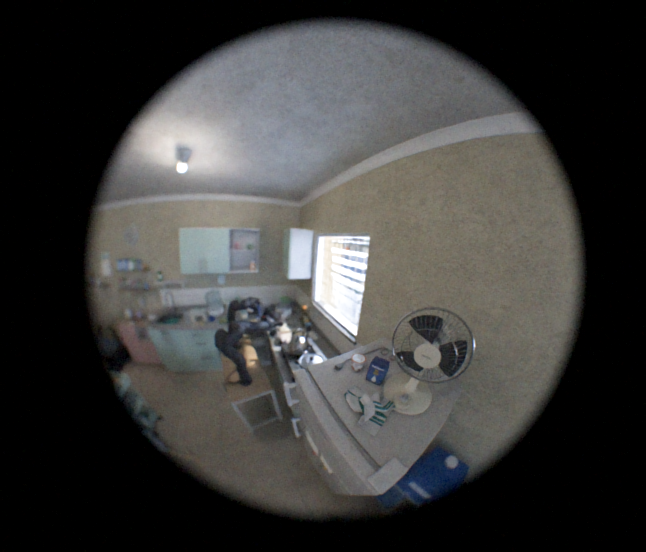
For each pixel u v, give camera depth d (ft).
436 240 1.888
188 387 3.199
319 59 0.537
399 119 1.370
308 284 6.380
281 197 6.223
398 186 2.387
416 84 0.680
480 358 1.177
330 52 0.448
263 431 2.851
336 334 4.441
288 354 3.777
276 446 2.420
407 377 1.549
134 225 2.656
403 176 2.254
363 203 3.271
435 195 1.801
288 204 6.970
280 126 1.709
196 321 4.349
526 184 0.612
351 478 0.521
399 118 1.349
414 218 2.191
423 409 1.031
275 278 7.455
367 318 3.254
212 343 4.518
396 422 0.967
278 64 0.537
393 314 2.627
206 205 4.821
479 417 0.844
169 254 4.173
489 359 1.060
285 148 2.432
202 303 5.469
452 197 1.570
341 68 0.660
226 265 5.248
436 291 1.908
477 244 1.350
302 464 1.960
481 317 1.279
